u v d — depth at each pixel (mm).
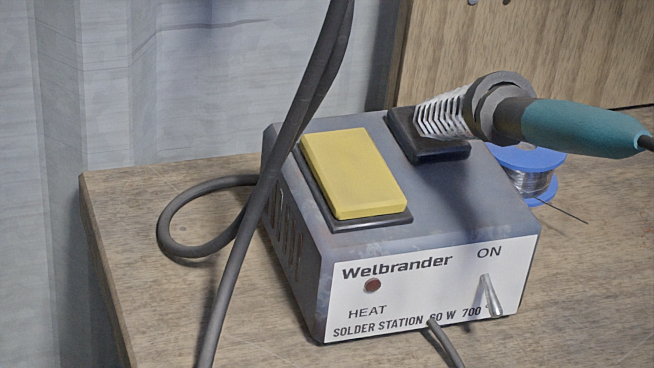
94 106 758
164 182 767
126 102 762
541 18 778
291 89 824
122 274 703
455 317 674
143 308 683
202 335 670
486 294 652
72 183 804
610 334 690
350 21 553
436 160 676
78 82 746
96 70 741
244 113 826
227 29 777
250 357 660
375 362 663
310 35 800
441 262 642
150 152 816
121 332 674
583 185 790
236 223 661
